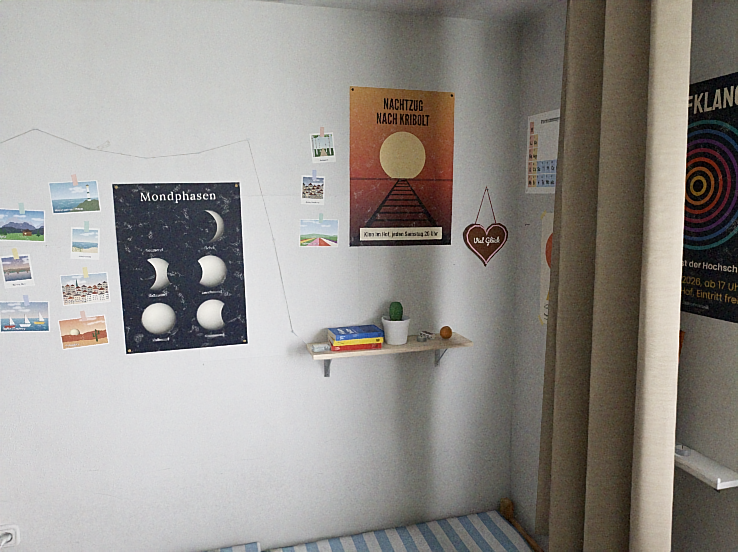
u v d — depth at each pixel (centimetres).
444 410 232.4
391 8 201.2
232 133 196.0
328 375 216.4
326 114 203.9
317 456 219.8
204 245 198.1
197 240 197.2
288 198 204.1
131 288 193.3
